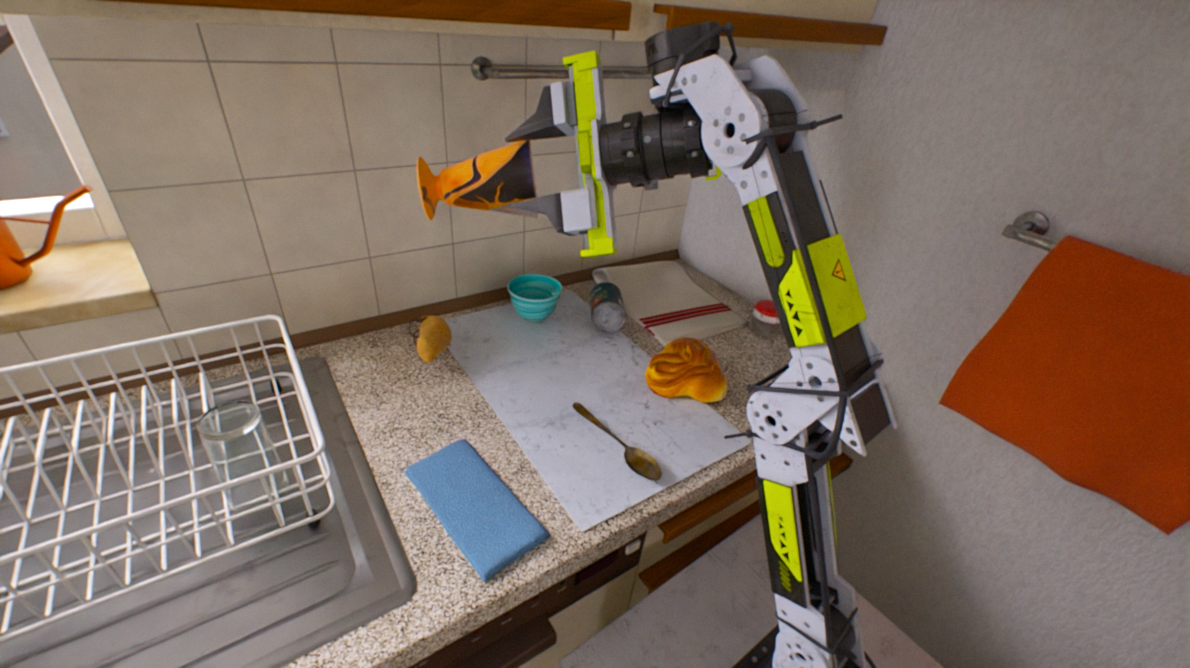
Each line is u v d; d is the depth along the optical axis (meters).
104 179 0.657
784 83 0.424
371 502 0.655
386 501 0.662
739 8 0.675
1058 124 0.682
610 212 0.496
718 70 0.393
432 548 0.615
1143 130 0.622
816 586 0.550
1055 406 0.692
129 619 0.525
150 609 0.534
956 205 0.803
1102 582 0.773
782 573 0.509
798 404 0.432
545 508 0.675
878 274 0.931
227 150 0.712
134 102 0.637
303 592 0.563
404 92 0.798
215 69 0.663
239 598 0.551
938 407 0.905
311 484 0.678
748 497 0.925
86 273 0.760
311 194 0.799
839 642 0.518
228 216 0.753
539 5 0.502
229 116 0.695
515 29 0.533
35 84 0.722
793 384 0.430
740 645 0.661
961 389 0.786
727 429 0.826
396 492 0.675
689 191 1.261
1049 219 0.715
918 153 0.828
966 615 0.961
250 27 0.661
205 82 0.664
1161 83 0.600
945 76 0.771
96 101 0.618
